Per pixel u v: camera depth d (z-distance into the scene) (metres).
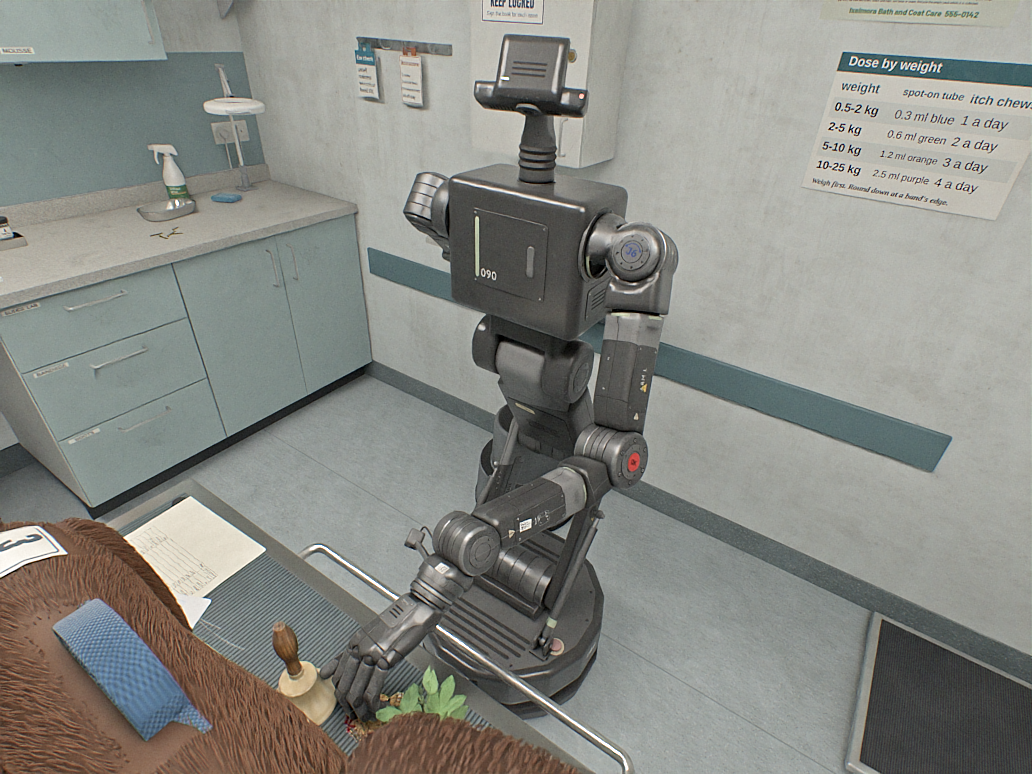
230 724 0.307
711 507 2.068
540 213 0.906
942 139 1.249
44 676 0.328
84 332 1.742
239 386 2.265
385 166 2.230
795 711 1.587
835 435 1.668
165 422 2.059
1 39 1.567
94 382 1.815
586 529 1.479
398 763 0.157
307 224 2.246
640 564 1.994
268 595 0.843
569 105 0.830
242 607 0.824
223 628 0.795
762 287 1.615
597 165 1.732
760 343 1.691
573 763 0.676
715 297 1.707
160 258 1.833
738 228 1.581
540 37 0.821
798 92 1.363
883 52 1.244
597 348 2.017
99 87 2.034
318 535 2.032
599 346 2.009
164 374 1.995
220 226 2.082
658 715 1.559
